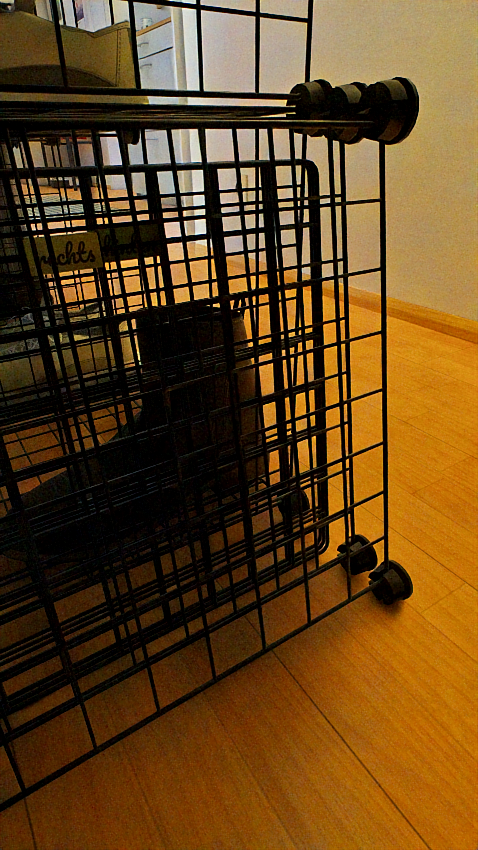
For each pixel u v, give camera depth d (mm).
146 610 355
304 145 372
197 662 395
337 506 561
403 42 970
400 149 1041
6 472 279
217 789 316
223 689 375
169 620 415
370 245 1179
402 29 964
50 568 486
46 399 317
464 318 1020
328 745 338
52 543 455
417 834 294
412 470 620
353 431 707
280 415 423
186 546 510
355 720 353
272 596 363
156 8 3390
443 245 1019
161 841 293
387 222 1120
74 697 343
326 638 412
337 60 1111
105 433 715
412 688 373
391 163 1068
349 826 298
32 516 458
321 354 422
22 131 212
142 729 350
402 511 552
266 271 335
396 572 436
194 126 249
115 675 356
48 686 376
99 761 332
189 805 309
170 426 284
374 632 416
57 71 479
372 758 331
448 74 914
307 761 330
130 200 242
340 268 1283
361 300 1233
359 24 1040
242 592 451
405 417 740
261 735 345
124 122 231
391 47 994
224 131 1537
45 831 299
